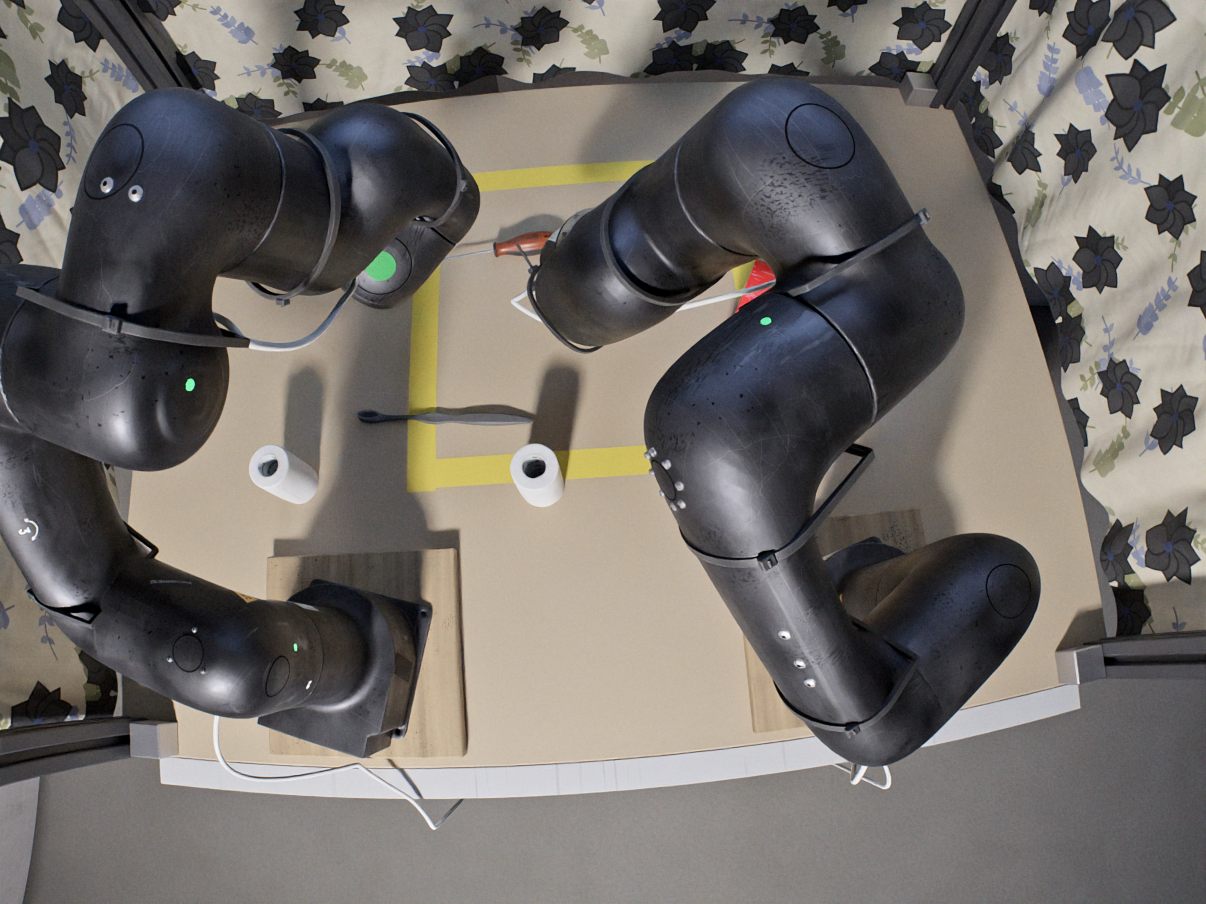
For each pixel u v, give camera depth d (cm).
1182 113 46.5
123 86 63.7
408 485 66.1
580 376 69.9
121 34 57.7
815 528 26.9
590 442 67.8
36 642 49.3
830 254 26.7
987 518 65.8
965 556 36.1
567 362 70.4
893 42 78.4
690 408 25.9
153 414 22.3
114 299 20.5
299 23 67.2
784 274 29.2
